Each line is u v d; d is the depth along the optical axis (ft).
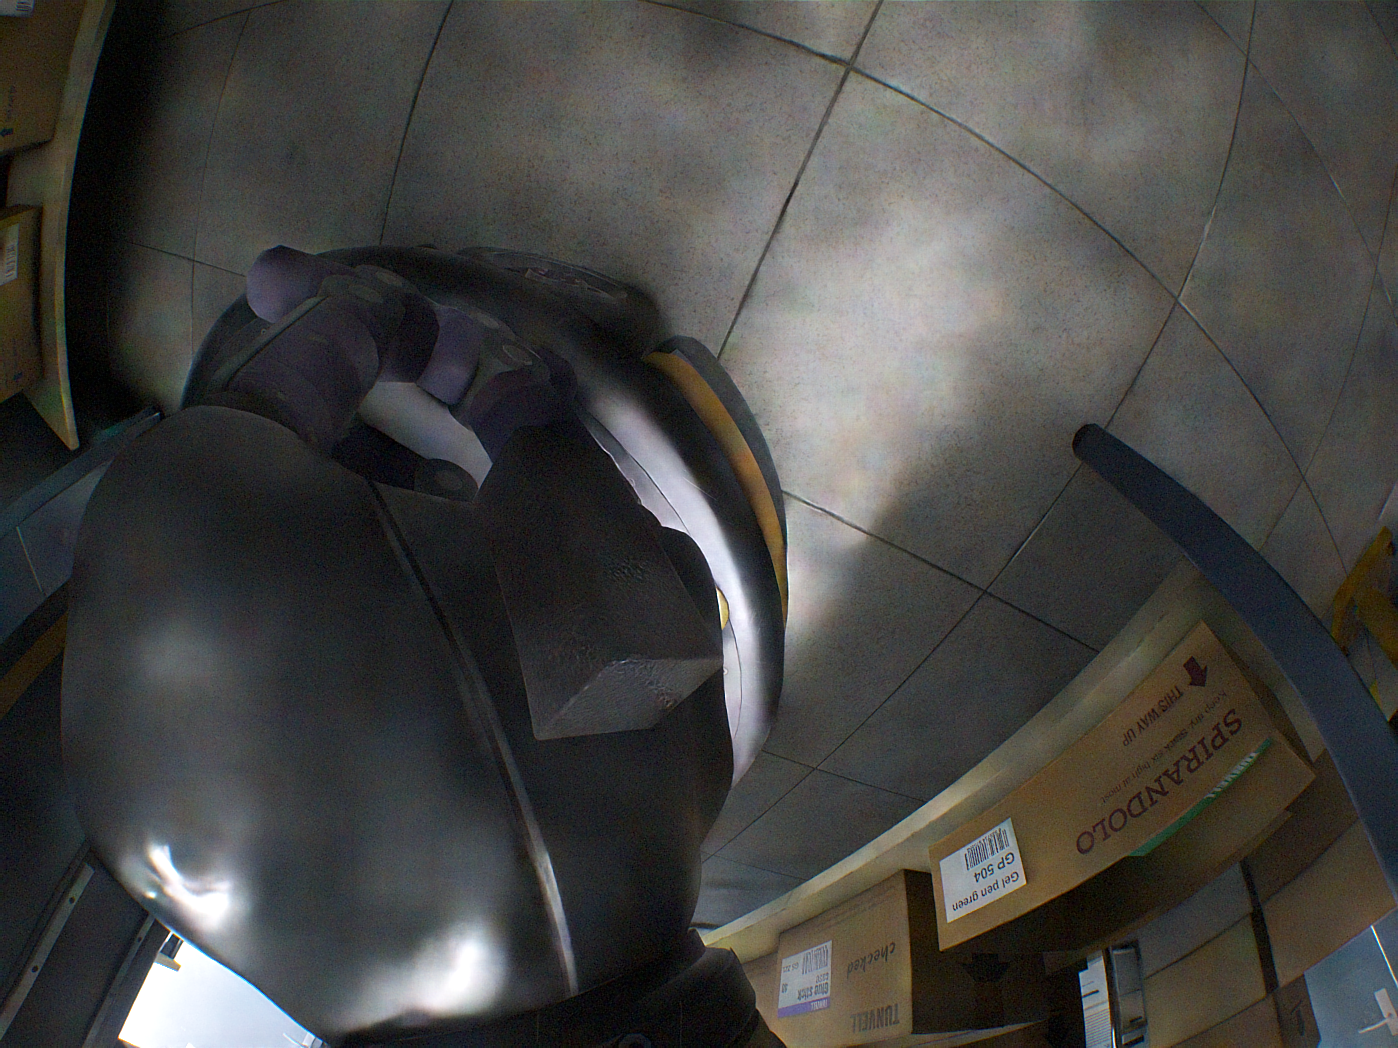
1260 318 0.959
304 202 1.428
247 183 1.388
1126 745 0.949
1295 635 0.478
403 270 0.726
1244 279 0.924
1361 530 1.050
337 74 1.149
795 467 1.674
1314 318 0.815
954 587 1.785
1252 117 0.548
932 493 1.623
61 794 0.327
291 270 0.291
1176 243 0.985
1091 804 0.967
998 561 1.696
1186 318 1.093
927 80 0.987
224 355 0.851
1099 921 1.187
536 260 1.321
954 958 1.283
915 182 1.157
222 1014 3.617
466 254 1.061
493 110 1.223
